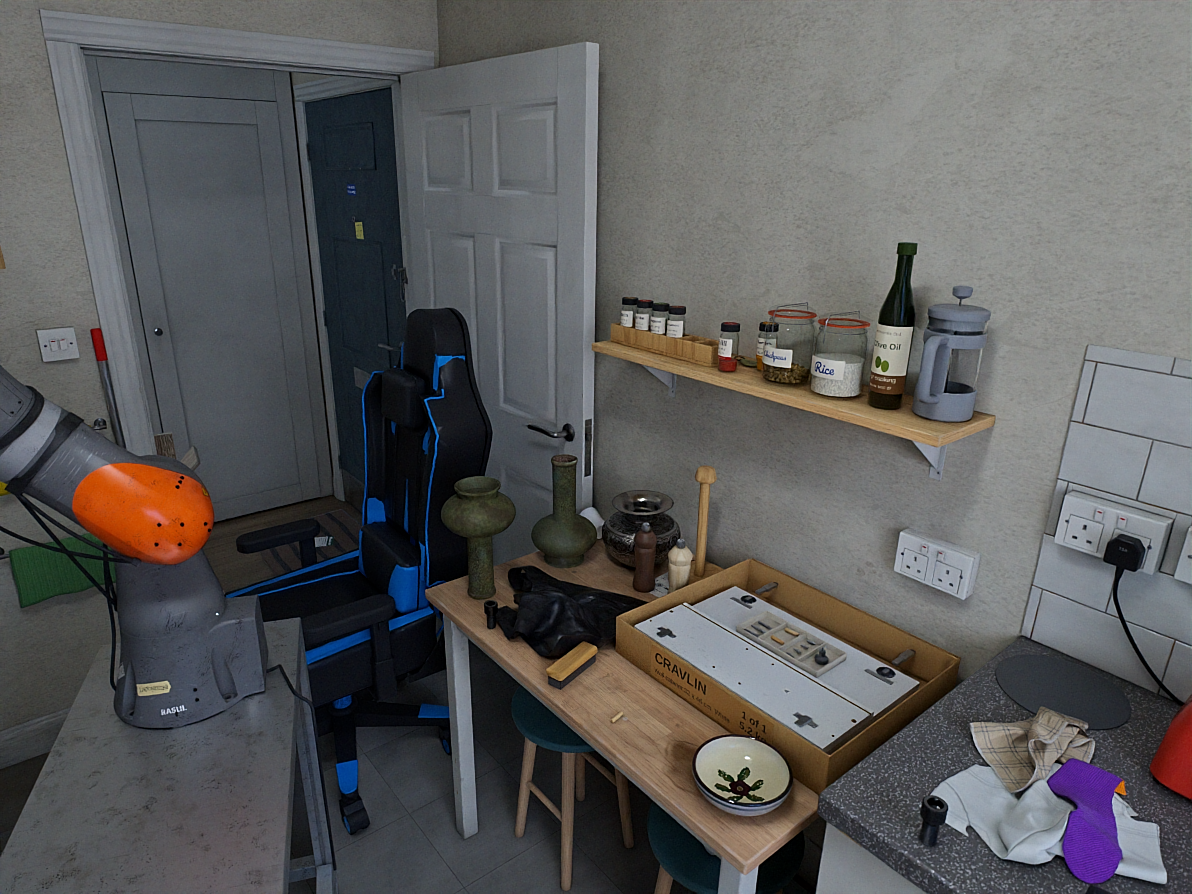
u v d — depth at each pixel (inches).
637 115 74.34
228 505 153.68
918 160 53.98
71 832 42.94
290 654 59.41
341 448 159.40
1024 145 48.48
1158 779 40.84
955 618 58.94
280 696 54.62
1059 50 45.88
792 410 67.09
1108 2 43.48
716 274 70.68
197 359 142.97
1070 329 48.60
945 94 51.61
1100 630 50.63
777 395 58.17
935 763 42.75
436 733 96.73
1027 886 35.23
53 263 80.11
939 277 54.54
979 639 57.73
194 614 51.38
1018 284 50.49
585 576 75.19
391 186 117.85
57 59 75.25
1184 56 41.33
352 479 157.87
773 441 69.45
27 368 81.17
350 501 161.59
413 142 97.90
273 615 86.00
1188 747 39.46
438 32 98.80
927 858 36.70
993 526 55.14
